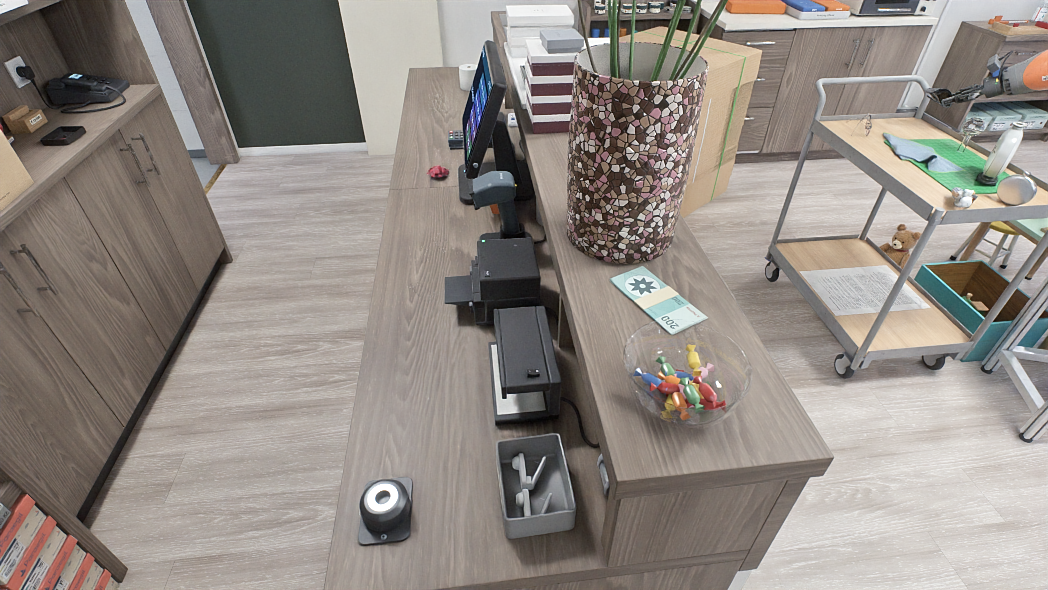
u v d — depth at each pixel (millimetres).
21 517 1256
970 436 1998
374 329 1105
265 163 3647
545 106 1286
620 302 837
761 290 2647
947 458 1925
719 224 3107
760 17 3173
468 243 1346
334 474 1854
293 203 3245
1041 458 1928
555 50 1222
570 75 1250
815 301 2279
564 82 1253
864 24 3154
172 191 2276
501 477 788
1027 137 4036
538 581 744
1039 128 3987
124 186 1963
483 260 1089
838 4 3159
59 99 2003
